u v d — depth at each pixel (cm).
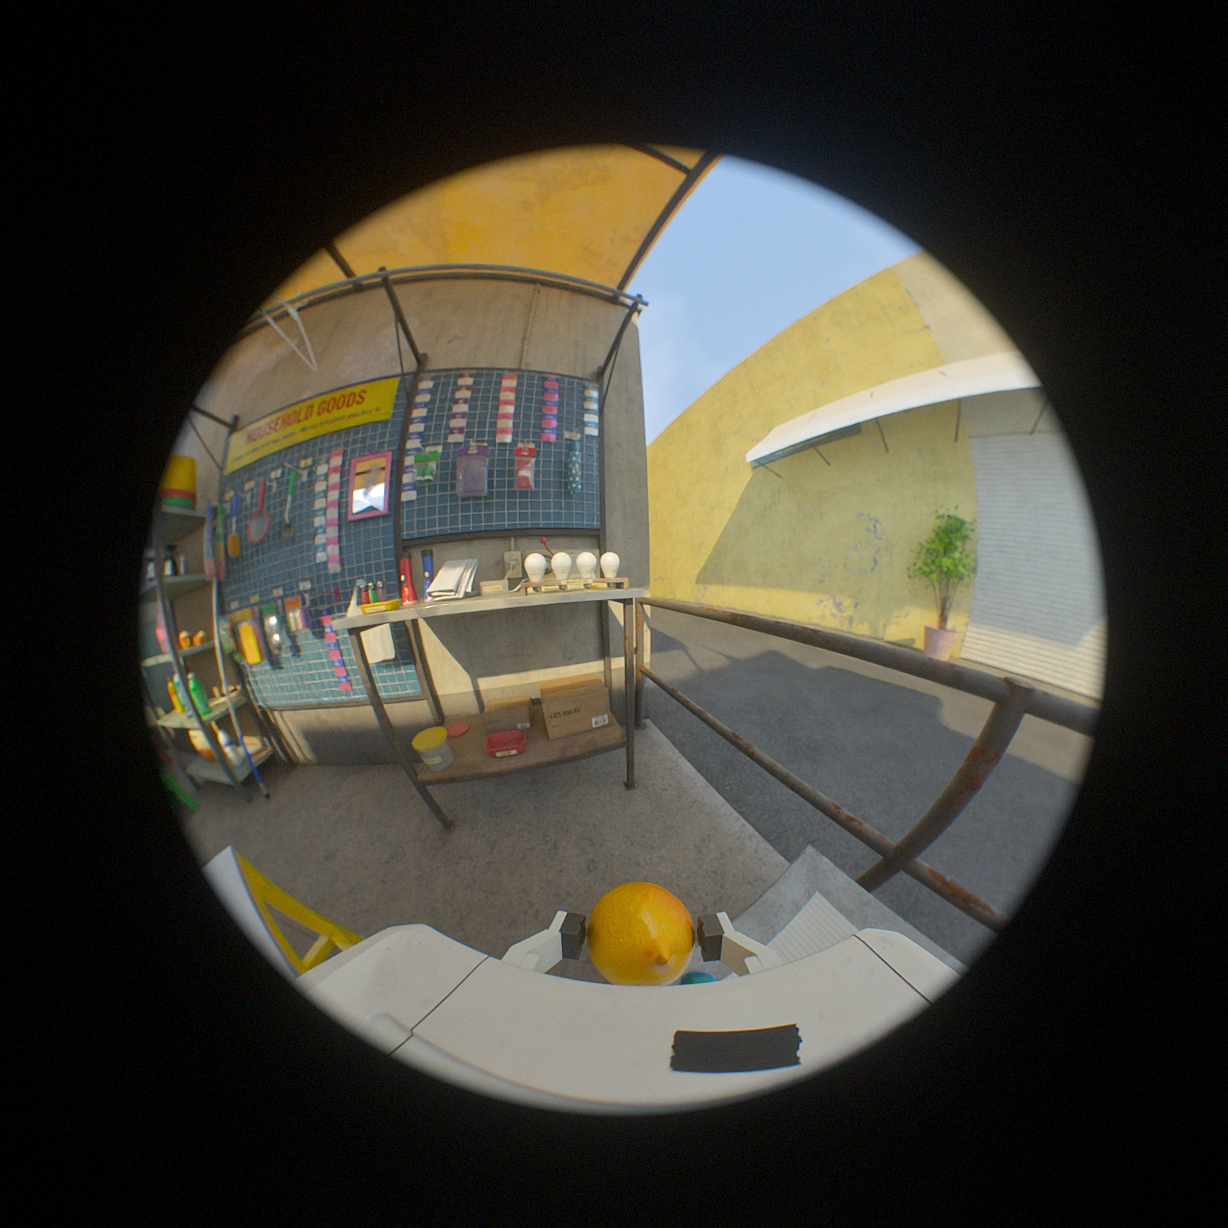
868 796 51.3
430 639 77.8
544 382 65.7
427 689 77.2
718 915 5.4
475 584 82.1
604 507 93.6
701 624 412.6
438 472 60.6
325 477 36.3
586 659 110.6
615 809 73.5
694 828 62.5
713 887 40.3
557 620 100.5
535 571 53.6
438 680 82.1
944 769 38.8
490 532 77.2
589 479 87.1
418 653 73.5
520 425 68.6
